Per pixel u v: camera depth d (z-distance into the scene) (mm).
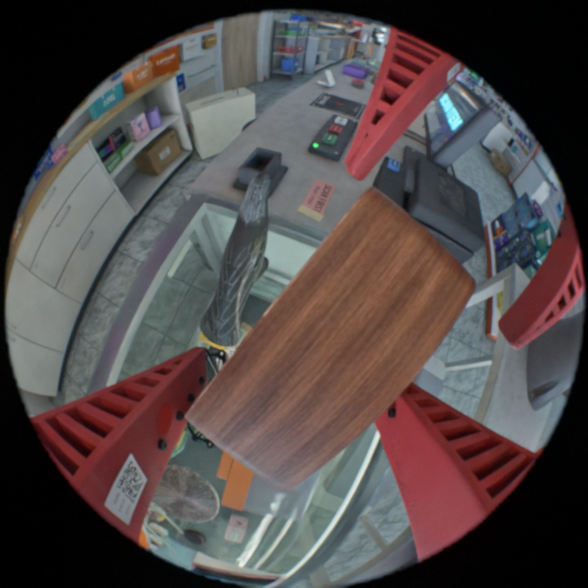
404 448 56
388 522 923
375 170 496
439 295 57
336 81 710
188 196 436
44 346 790
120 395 51
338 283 60
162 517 341
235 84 2031
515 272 386
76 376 1054
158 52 609
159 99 1067
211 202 402
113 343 307
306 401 61
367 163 62
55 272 811
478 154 2314
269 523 555
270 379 62
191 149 1580
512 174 2043
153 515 327
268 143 500
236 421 64
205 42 932
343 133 514
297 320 62
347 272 60
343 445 60
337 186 465
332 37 1990
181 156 1561
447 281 57
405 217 59
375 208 59
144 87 769
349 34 2972
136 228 1429
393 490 1015
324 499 822
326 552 217
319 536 888
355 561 770
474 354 1322
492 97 1784
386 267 59
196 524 516
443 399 1215
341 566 748
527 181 1669
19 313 510
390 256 59
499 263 1417
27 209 444
